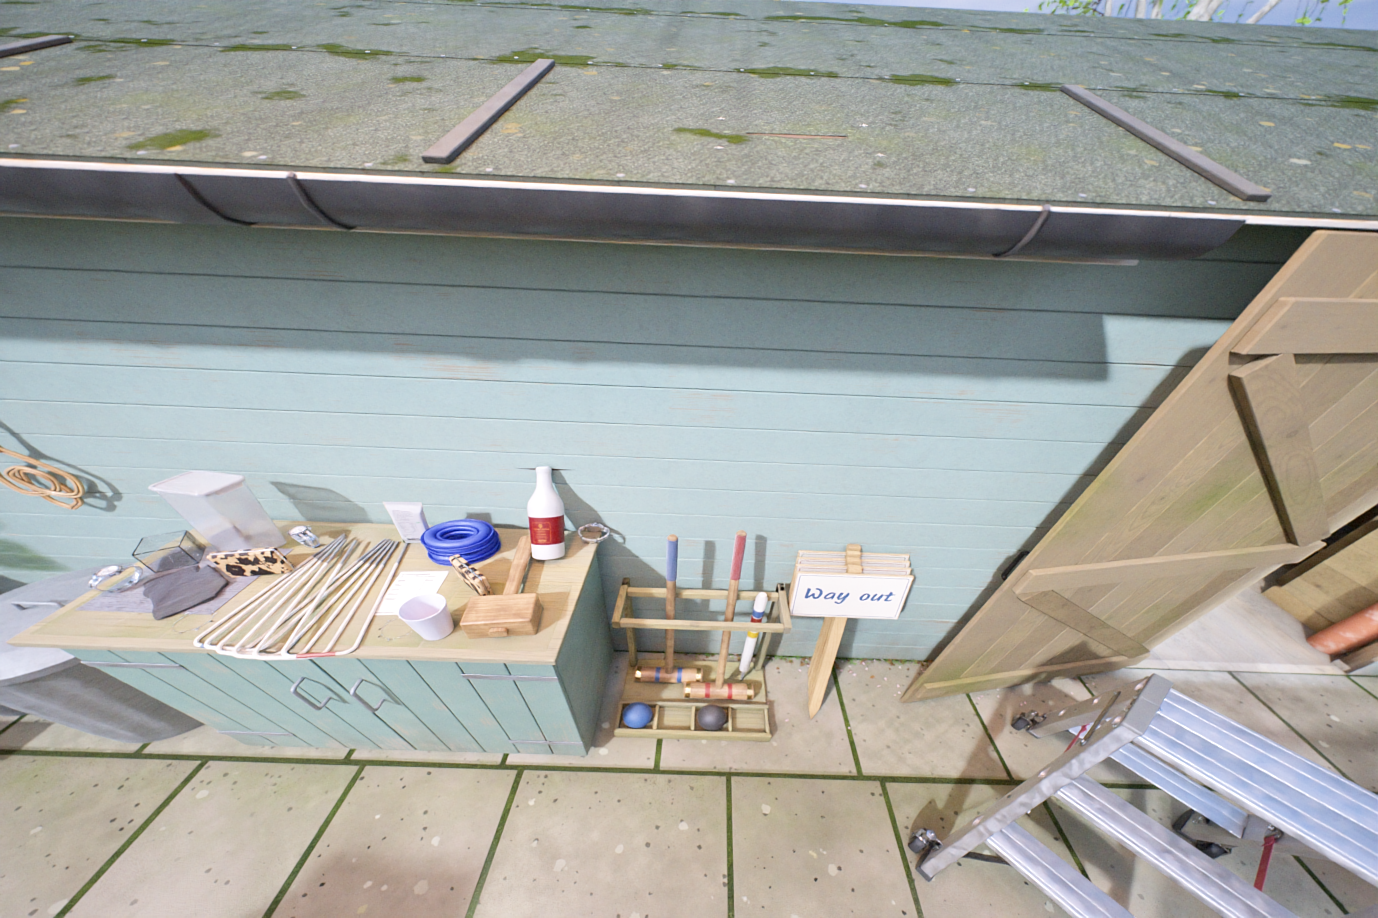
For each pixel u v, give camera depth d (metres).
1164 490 0.924
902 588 1.243
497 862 1.186
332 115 0.713
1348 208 0.614
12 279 0.829
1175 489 0.929
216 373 0.956
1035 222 0.522
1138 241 0.541
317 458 1.116
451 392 0.978
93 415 1.038
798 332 0.872
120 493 1.217
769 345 0.891
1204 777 0.811
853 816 1.309
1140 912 1.150
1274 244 0.753
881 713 1.587
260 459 1.122
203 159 0.589
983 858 1.093
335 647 0.906
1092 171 0.670
